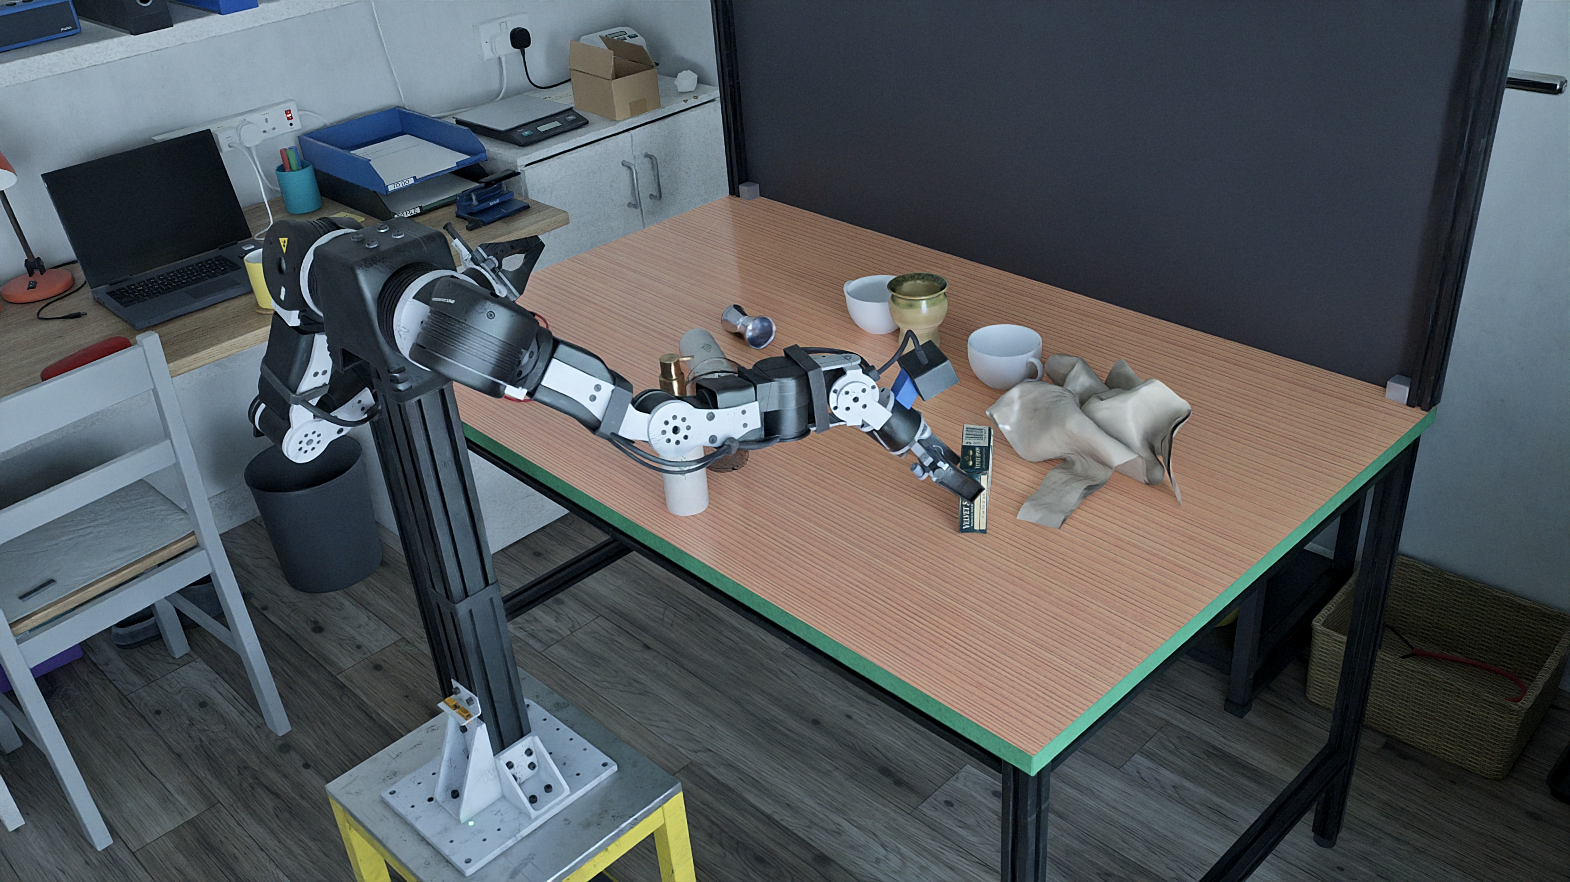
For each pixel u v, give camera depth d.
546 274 2.355
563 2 3.436
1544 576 2.395
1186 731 2.422
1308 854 2.164
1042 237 2.138
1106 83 1.935
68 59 2.420
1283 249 1.838
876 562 1.553
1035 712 1.321
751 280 2.269
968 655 1.401
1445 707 2.265
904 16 2.160
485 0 3.277
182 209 2.681
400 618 2.878
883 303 2.005
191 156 2.682
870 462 1.742
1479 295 2.271
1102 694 1.336
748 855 2.245
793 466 1.747
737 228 2.477
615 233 3.210
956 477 1.522
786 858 2.234
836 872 2.201
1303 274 1.831
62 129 2.698
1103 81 1.938
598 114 3.198
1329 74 1.692
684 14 3.416
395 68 3.167
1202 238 1.924
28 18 2.432
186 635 2.880
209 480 3.169
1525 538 2.391
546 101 3.202
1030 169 2.100
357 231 1.402
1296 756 2.349
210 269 2.646
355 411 1.633
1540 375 2.253
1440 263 1.656
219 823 2.396
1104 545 1.550
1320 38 1.681
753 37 2.439
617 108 3.136
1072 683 1.353
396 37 3.143
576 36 3.497
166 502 2.483
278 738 2.578
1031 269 2.182
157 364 2.163
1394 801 2.246
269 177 3.035
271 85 2.970
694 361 1.930
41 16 2.447
